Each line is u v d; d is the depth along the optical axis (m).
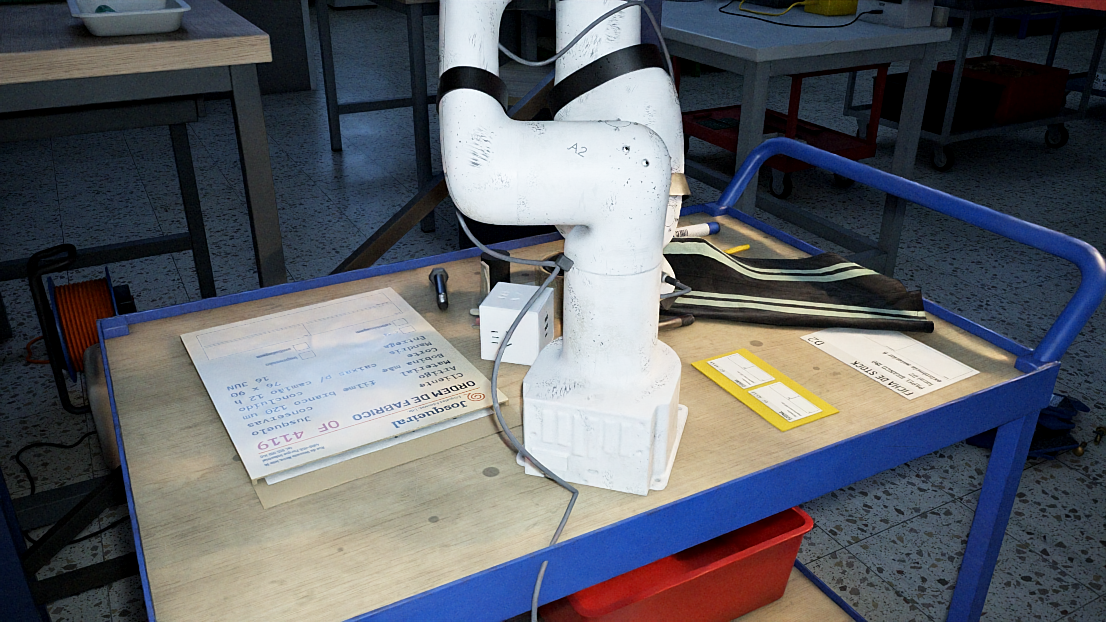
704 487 0.735
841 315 1.015
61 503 1.443
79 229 3.069
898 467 1.865
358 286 1.086
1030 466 1.871
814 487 0.779
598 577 0.688
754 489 0.738
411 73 2.834
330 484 0.734
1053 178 3.635
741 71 1.976
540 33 5.550
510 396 0.861
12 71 1.163
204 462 0.762
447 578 0.639
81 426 1.987
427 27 7.030
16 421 2.004
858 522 1.707
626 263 0.686
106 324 0.966
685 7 2.442
